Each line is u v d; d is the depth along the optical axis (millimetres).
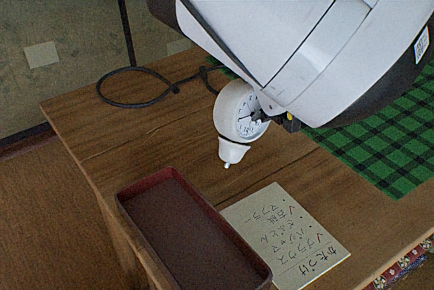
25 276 1279
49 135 1756
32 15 1486
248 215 565
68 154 1672
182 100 767
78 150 672
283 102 262
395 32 226
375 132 691
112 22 1678
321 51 226
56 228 1406
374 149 661
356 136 684
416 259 1190
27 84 1619
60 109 752
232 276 499
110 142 685
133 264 1137
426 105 740
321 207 579
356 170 628
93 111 746
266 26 227
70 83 1723
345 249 525
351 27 223
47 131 1775
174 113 739
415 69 245
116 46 1750
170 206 579
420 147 663
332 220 562
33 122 1727
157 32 1789
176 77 824
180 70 842
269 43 231
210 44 254
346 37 223
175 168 597
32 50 1555
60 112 746
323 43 225
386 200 587
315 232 544
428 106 738
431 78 802
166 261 515
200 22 233
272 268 506
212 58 872
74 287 1248
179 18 250
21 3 1444
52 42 1581
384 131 692
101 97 766
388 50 226
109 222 968
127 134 699
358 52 224
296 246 528
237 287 489
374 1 223
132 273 1161
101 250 1339
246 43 237
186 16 244
